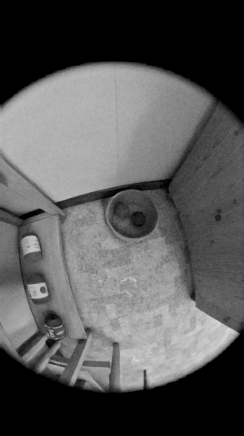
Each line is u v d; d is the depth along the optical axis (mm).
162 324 376
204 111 109
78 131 189
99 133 210
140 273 454
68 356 316
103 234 503
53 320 286
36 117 109
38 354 190
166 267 453
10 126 91
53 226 439
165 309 399
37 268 396
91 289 444
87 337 324
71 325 328
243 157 82
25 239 345
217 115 79
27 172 249
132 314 405
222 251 215
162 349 320
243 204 126
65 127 166
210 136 144
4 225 357
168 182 494
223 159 143
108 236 500
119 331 381
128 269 461
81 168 324
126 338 366
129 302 422
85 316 408
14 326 198
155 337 355
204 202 270
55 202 479
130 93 107
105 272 462
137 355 321
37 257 364
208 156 188
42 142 180
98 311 415
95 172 362
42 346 255
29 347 167
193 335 322
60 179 344
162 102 122
